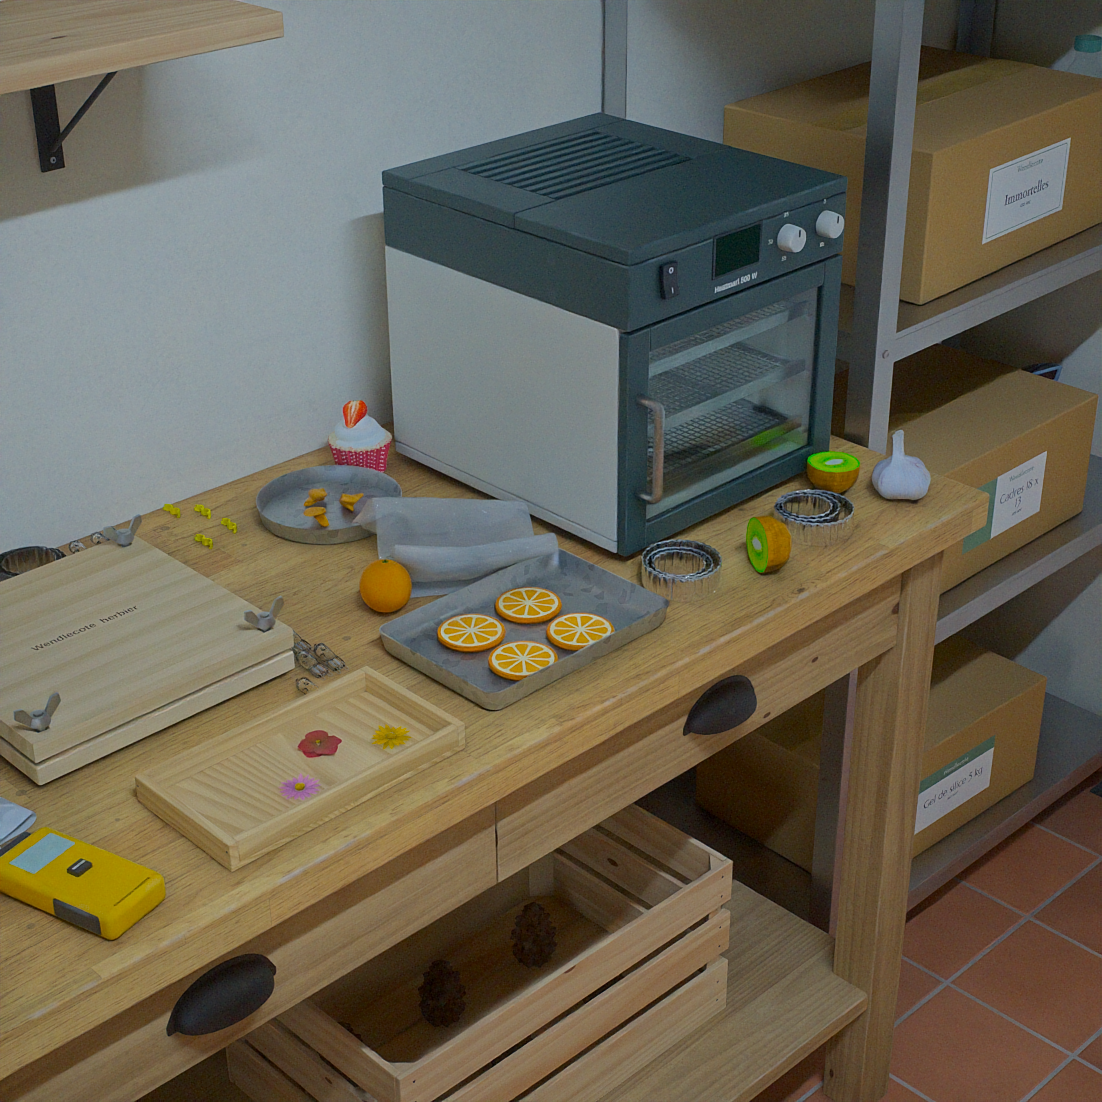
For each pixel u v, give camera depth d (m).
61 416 1.861
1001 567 2.495
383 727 1.599
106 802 1.514
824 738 2.326
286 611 1.785
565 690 1.658
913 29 1.906
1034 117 2.199
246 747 1.570
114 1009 1.346
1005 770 2.734
